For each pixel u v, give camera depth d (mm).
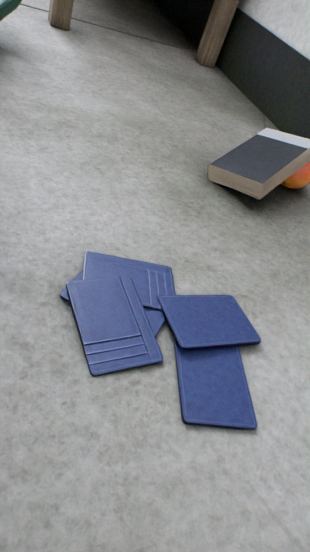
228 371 406
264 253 592
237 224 626
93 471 302
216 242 573
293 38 978
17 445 298
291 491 341
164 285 464
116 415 340
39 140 615
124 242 507
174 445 337
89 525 276
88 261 450
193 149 772
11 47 841
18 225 467
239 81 1165
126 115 784
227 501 318
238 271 540
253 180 630
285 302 525
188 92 1002
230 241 586
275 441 371
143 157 684
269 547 304
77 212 519
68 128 671
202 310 452
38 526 266
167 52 1202
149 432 338
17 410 316
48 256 447
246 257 570
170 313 429
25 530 263
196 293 482
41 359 354
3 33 882
